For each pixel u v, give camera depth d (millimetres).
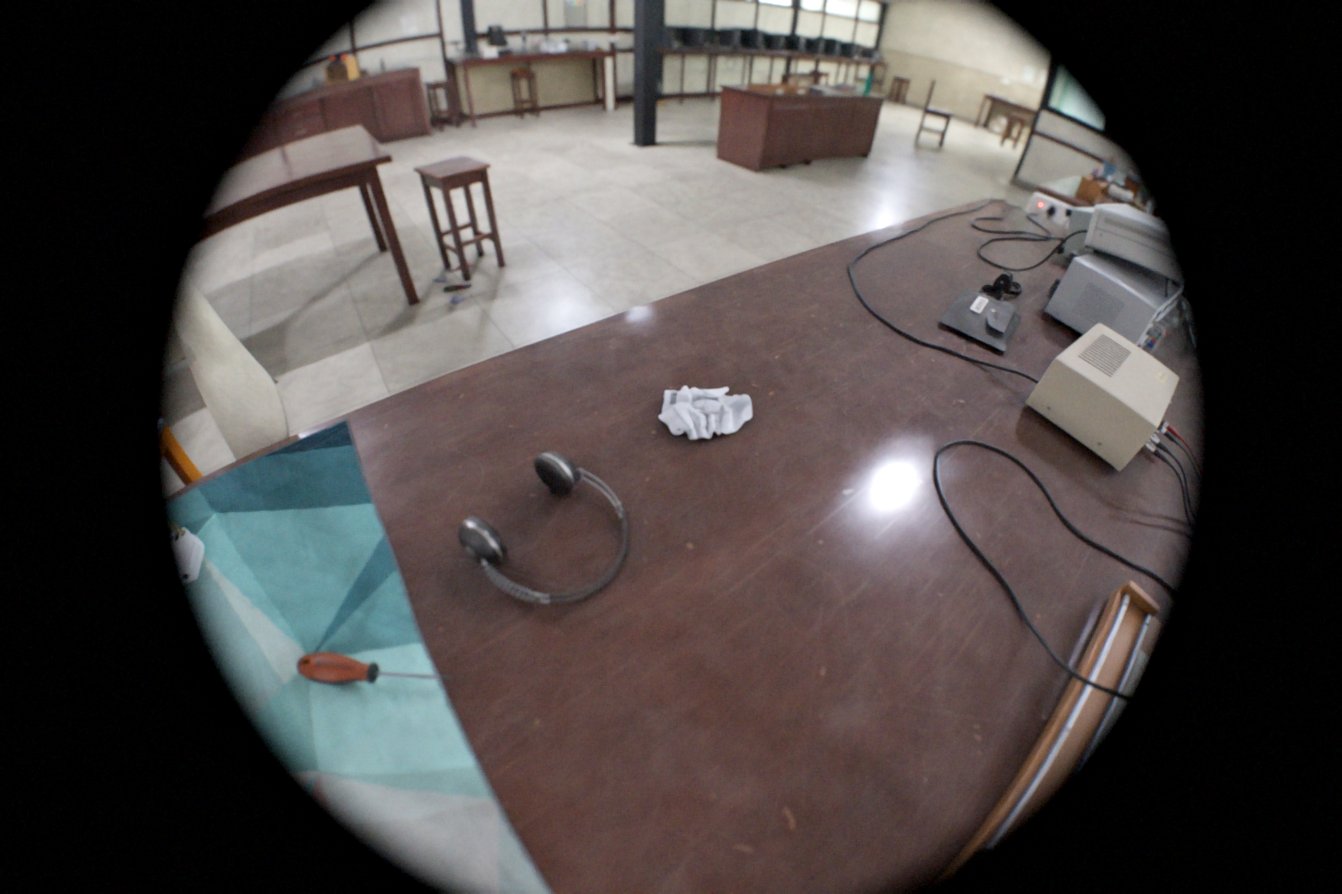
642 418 619
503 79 6130
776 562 475
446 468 539
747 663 401
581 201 3706
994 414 665
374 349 2151
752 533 498
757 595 448
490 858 282
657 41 4448
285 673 355
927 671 398
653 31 4354
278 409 630
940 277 999
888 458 589
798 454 586
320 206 3628
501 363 688
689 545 484
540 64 6303
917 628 428
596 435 591
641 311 815
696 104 7643
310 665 343
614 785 327
